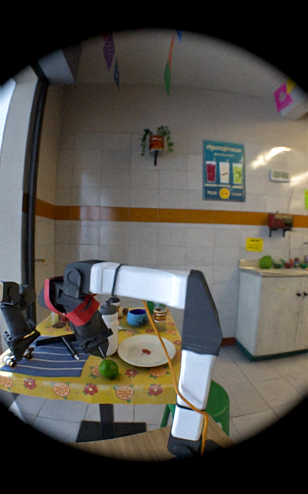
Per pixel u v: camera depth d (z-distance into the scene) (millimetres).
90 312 377
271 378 1466
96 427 1017
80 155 1958
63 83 1448
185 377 314
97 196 1976
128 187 1992
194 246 2041
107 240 1989
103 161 1973
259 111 2067
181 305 307
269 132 2077
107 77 1883
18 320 548
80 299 375
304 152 2100
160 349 719
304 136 2106
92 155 1966
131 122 1989
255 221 2073
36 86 1352
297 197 2100
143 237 2009
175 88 2009
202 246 2045
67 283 354
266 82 1781
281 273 1663
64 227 1962
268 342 1676
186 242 2035
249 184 2063
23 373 525
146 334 853
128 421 1094
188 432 305
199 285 287
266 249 2086
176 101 2012
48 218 1806
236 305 2077
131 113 1987
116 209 1989
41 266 1687
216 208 2046
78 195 1965
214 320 281
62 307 394
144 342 770
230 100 2046
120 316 1056
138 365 591
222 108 2042
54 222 1939
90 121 1965
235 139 2055
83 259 1979
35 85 1340
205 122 2033
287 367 1589
